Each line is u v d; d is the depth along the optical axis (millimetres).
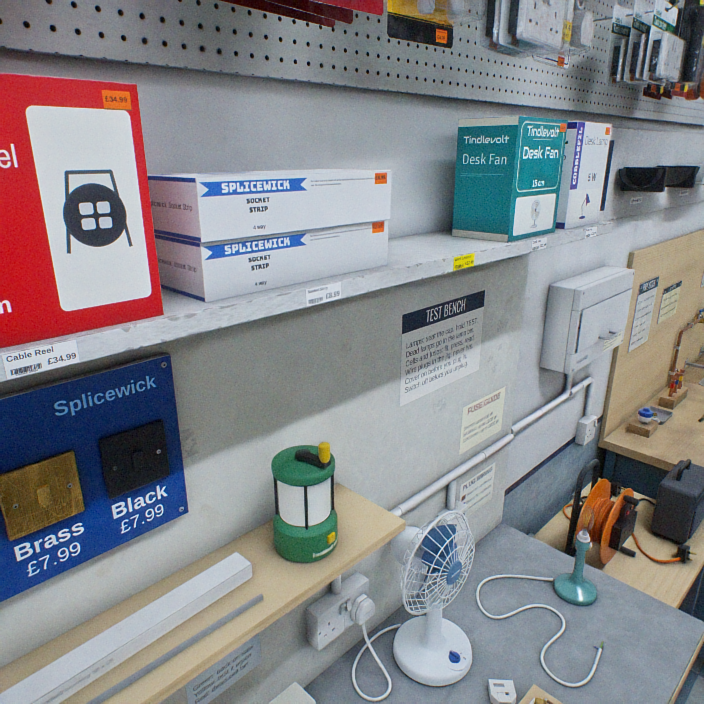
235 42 725
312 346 952
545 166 1040
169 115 706
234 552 899
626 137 1698
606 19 1323
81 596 754
